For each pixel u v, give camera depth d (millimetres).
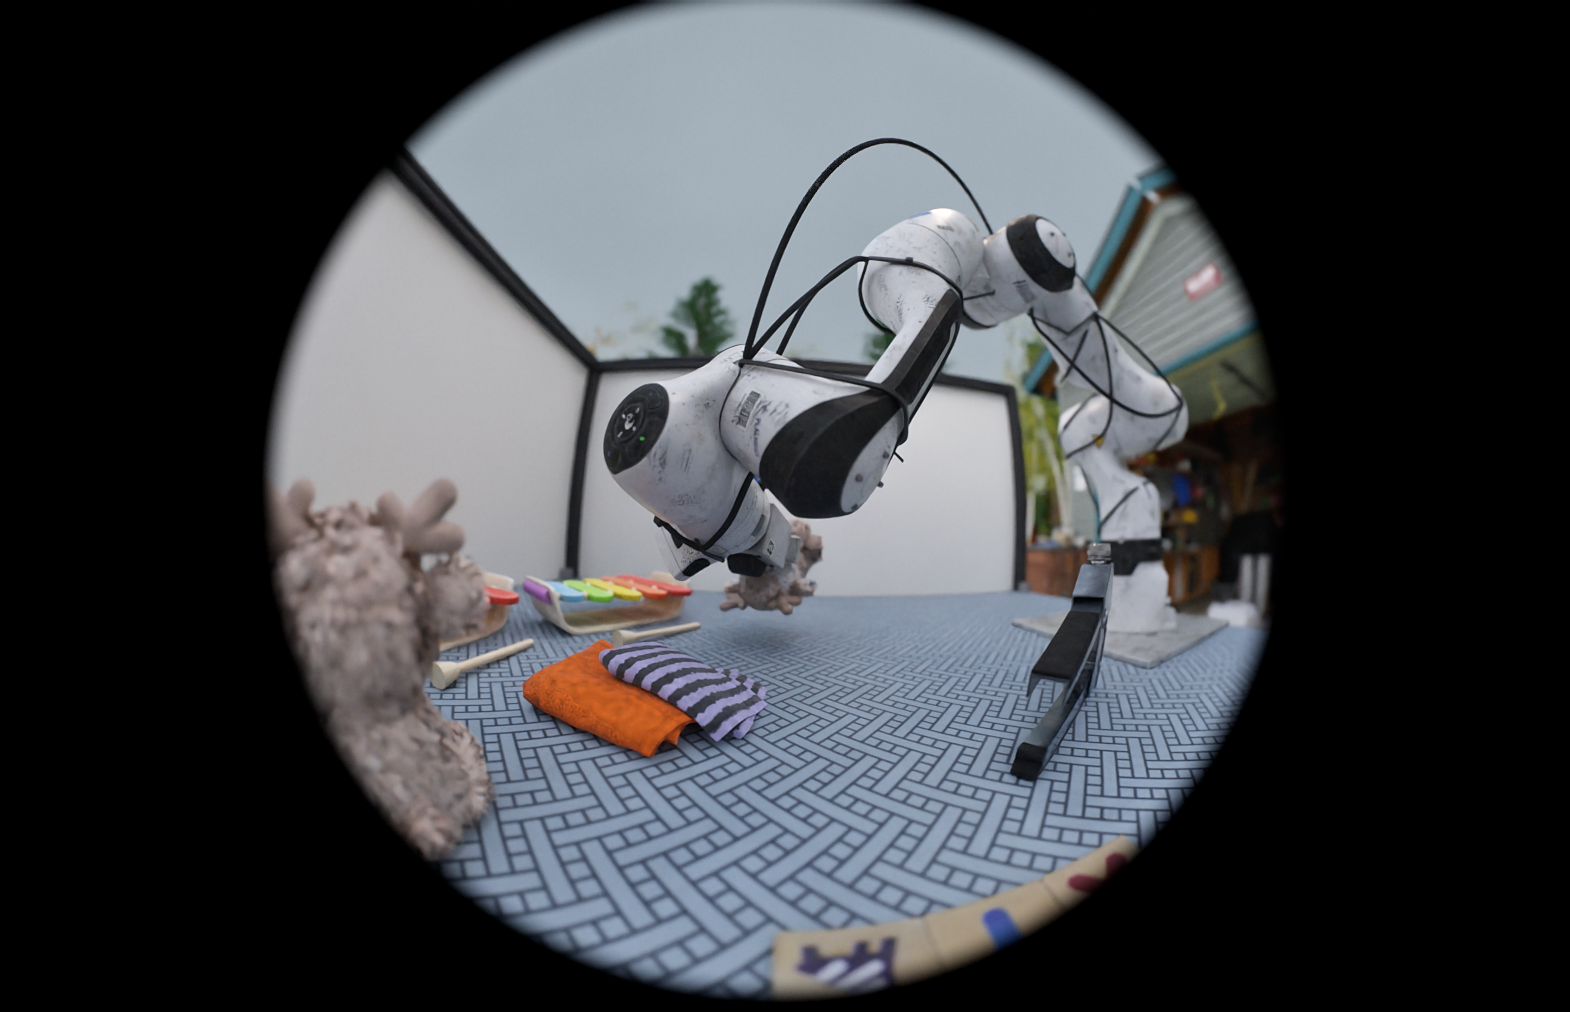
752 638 490
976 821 114
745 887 86
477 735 146
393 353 289
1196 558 2414
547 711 195
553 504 797
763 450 241
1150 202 1061
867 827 125
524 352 618
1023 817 105
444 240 313
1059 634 187
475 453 511
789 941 54
